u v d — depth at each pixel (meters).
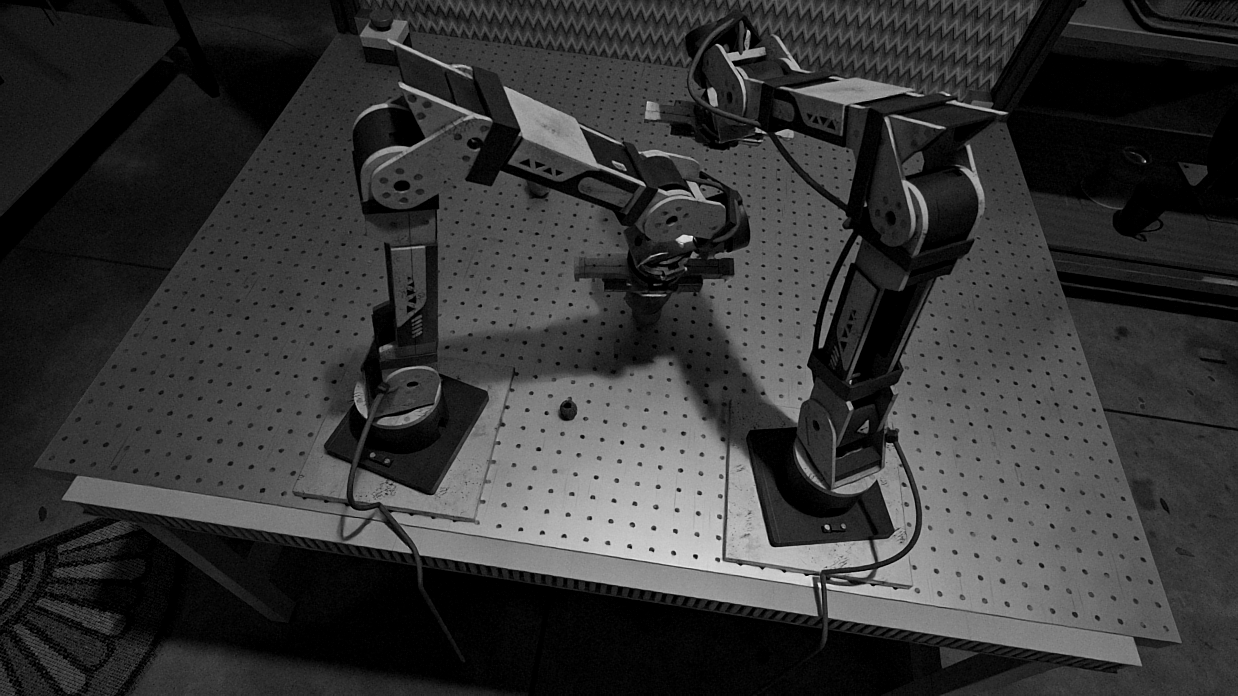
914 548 0.787
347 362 0.885
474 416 0.821
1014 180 1.194
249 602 1.264
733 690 1.373
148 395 0.839
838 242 1.074
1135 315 2.046
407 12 1.315
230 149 2.218
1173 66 2.906
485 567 0.760
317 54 2.557
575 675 1.370
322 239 1.008
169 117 2.291
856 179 0.534
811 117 0.573
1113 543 0.806
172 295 0.930
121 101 2.324
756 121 0.645
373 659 1.363
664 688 1.367
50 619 1.364
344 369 0.879
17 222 1.976
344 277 0.968
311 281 0.960
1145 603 0.767
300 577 1.447
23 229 1.962
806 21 1.228
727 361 0.925
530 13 1.284
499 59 1.308
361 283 0.964
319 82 1.230
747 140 0.855
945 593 0.759
